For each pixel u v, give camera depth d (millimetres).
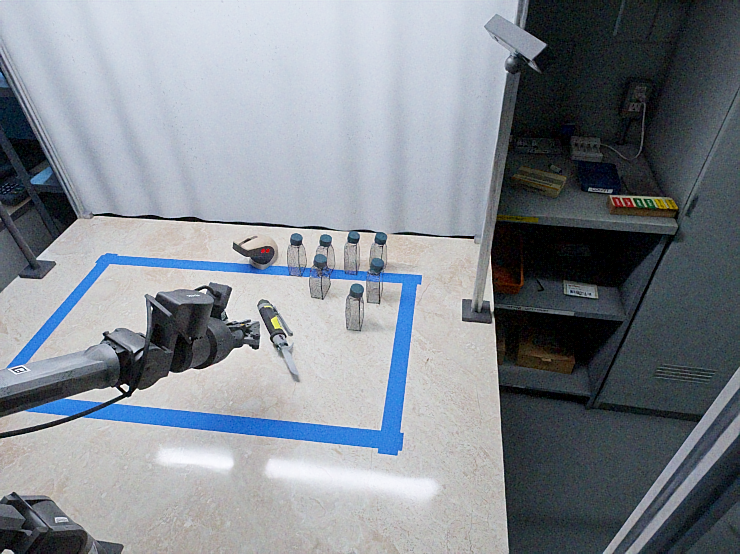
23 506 615
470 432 848
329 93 1077
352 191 1236
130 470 814
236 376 955
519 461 1762
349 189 1231
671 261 1402
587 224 1353
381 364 966
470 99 1042
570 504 1642
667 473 227
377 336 1022
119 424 881
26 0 1043
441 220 1251
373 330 1035
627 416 1887
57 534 586
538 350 1923
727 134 1151
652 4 1413
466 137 1099
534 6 1471
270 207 1312
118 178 1315
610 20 1458
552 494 1669
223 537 729
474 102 1046
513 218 1383
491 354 977
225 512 757
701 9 1318
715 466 191
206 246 1277
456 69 1002
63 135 1254
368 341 1013
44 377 528
